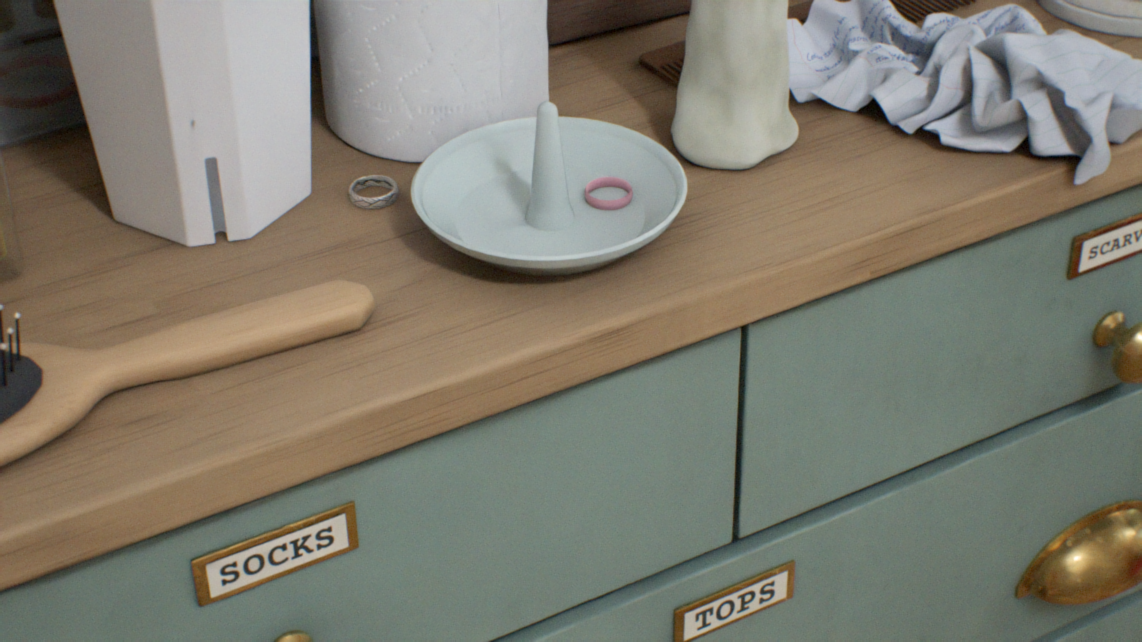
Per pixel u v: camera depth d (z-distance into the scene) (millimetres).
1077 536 1043
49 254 825
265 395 743
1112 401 1007
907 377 911
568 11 958
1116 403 1008
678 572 906
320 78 950
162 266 816
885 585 985
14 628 720
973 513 993
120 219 842
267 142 818
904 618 1009
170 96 779
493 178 860
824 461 911
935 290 890
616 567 874
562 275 807
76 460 712
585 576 866
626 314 784
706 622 923
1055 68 874
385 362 759
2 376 723
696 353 830
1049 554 1043
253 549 756
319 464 737
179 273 812
